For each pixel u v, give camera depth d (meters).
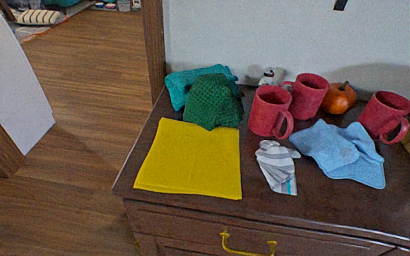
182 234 0.524
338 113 0.627
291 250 0.501
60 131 1.698
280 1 0.572
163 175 0.459
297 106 0.603
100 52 2.627
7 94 1.337
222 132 0.552
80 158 1.532
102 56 2.562
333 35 0.606
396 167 0.519
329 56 0.645
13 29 2.908
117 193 0.442
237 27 0.629
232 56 0.686
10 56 1.325
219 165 0.487
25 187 1.351
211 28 0.640
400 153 0.552
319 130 0.579
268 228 0.454
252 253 0.466
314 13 0.578
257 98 0.520
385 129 0.554
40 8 3.368
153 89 0.793
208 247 0.563
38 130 1.606
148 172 0.461
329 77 0.686
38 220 1.217
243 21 0.616
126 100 2.016
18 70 1.383
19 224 1.199
